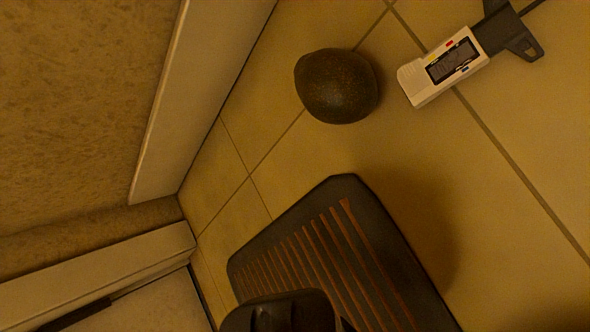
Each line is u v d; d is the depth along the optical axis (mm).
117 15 226
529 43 160
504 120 178
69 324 443
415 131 218
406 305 249
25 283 382
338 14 244
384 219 248
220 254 494
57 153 320
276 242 366
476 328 214
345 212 276
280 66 305
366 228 263
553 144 164
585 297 167
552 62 157
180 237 541
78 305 446
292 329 102
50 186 363
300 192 321
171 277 578
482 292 206
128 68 274
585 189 158
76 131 307
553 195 168
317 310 106
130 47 256
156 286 553
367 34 229
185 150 448
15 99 241
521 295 189
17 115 254
